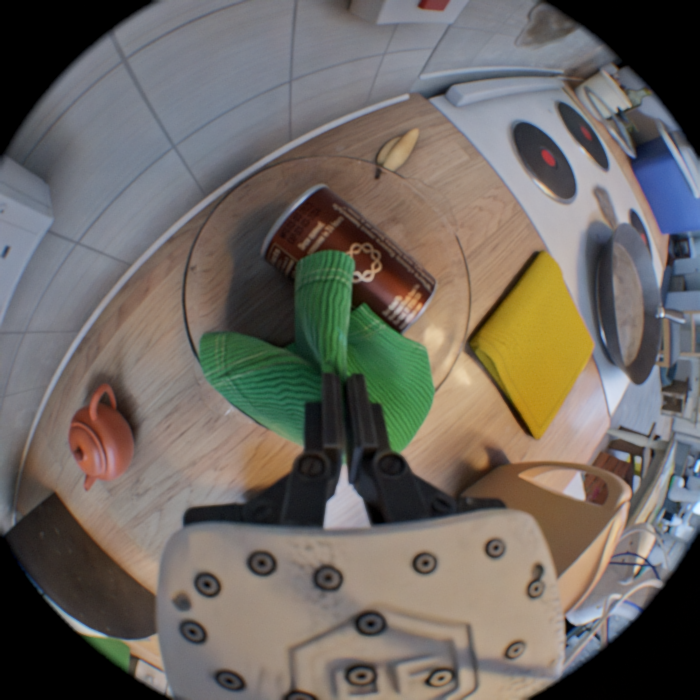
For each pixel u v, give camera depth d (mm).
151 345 236
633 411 1654
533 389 289
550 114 314
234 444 253
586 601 205
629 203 365
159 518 240
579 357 303
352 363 243
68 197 91
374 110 260
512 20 102
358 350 231
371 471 90
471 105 284
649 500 744
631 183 371
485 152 288
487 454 299
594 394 333
